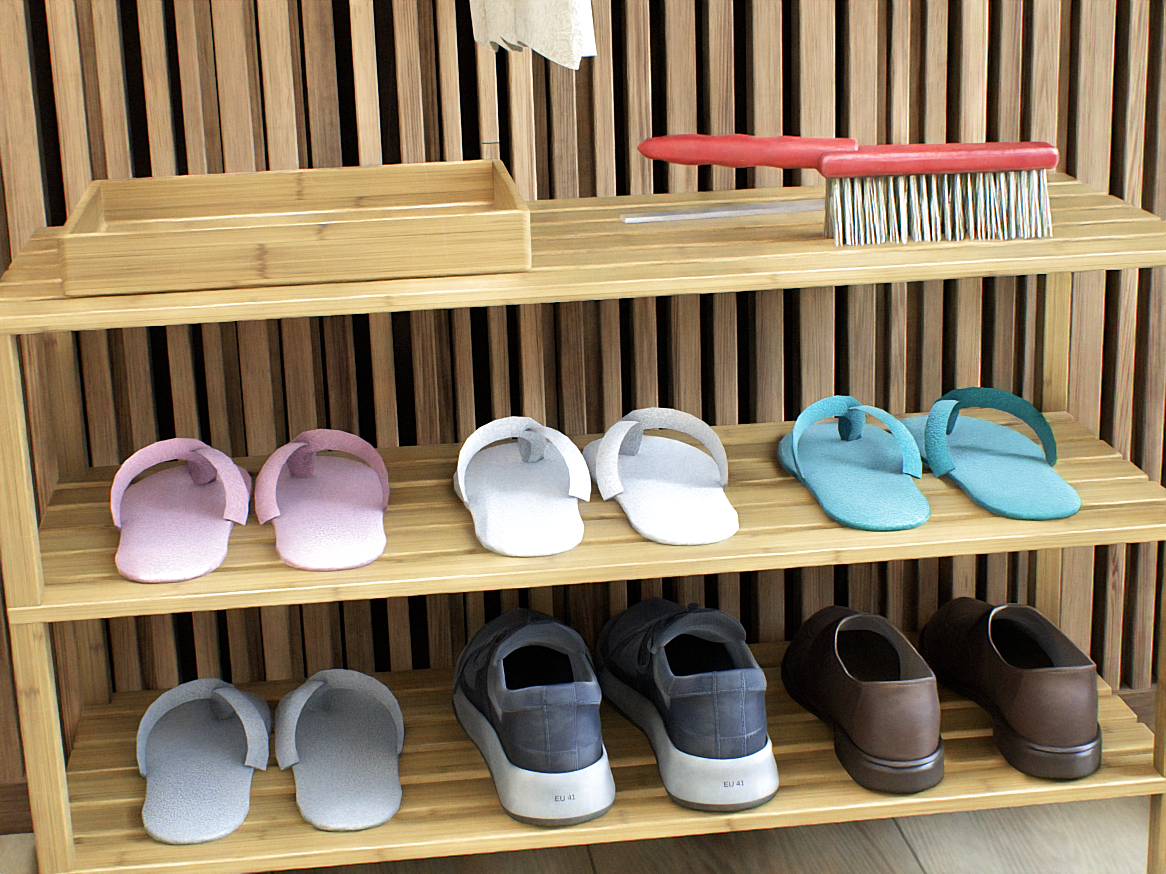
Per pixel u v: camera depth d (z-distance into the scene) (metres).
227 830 1.429
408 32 1.573
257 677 1.715
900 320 1.682
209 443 1.671
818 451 1.581
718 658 1.642
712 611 1.500
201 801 1.471
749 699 1.432
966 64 1.626
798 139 1.397
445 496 1.522
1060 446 1.590
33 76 1.559
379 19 1.593
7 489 1.309
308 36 1.565
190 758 1.540
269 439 1.644
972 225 1.402
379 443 1.656
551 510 1.467
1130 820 1.664
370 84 1.576
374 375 1.640
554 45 1.150
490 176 1.546
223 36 1.553
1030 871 1.590
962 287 1.677
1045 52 1.634
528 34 1.171
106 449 1.631
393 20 1.588
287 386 1.639
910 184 1.403
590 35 1.147
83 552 1.435
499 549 1.395
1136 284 1.697
